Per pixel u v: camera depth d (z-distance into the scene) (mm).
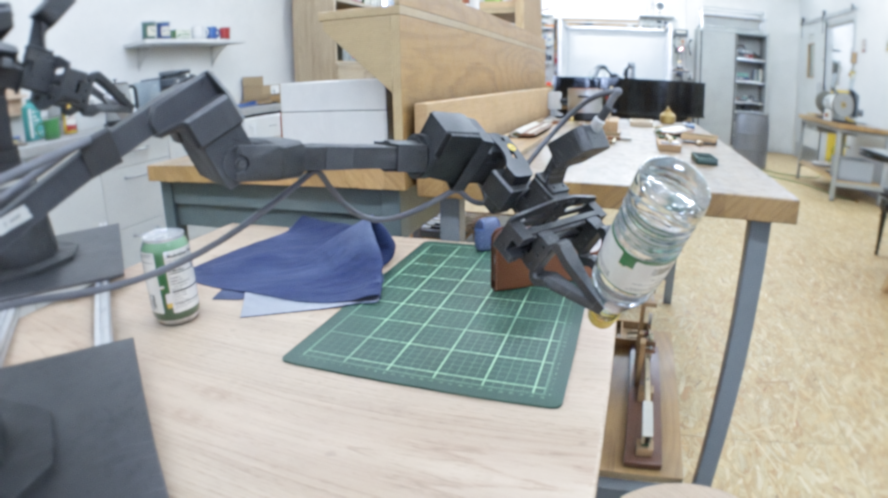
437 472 396
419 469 399
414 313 670
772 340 2056
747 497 1226
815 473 1264
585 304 509
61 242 875
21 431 350
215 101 355
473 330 624
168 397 481
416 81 1004
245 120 2996
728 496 698
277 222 1156
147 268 605
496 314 665
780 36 7543
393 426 453
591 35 7798
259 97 3720
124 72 2719
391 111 1051
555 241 512
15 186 283
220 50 3371
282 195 477
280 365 551
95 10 2428
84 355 497
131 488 320
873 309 2261
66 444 355
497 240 520
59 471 324
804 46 7021
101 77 518
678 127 1753
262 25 3890
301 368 546
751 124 6111
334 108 1060
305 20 4085
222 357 563
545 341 594
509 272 728
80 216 2012
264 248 933
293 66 4367
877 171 4768
